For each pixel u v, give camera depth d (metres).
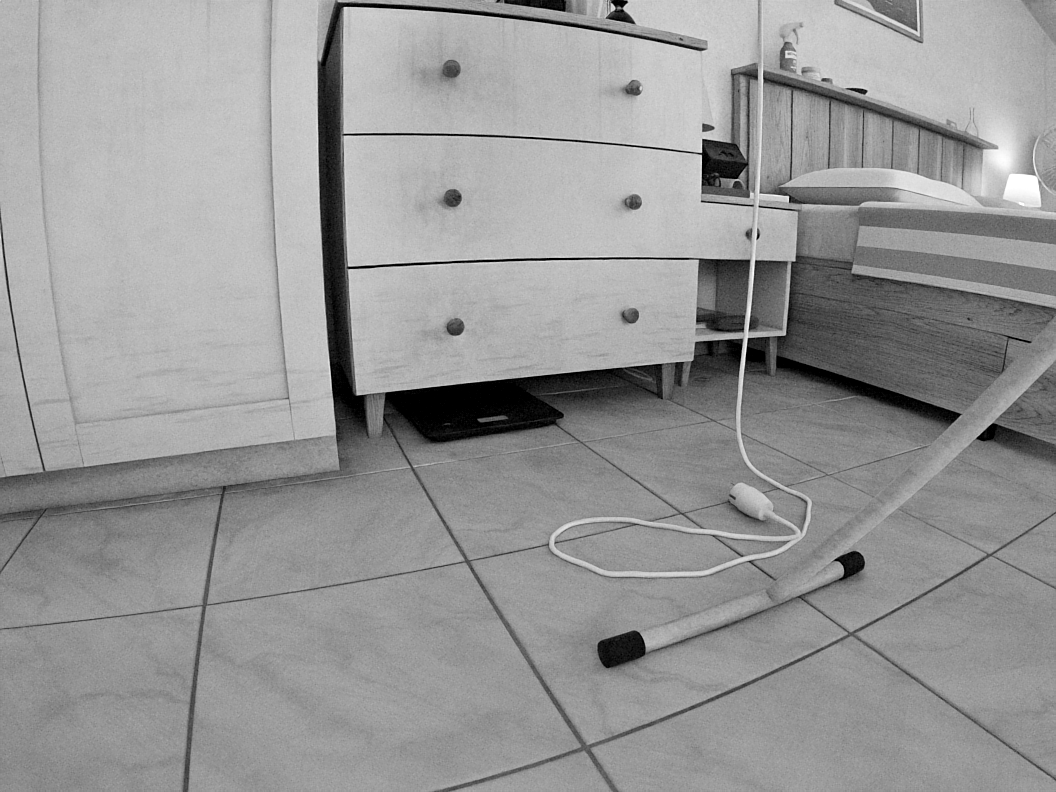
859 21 1.839
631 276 1.263
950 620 0.579
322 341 0.910
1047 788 0.342
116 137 0.707
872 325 1.392
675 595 0.674
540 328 1.217
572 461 1.075
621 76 1.123
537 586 0.700
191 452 0.873
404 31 0.946
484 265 1.135
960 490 0.905
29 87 0.625
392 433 1.226
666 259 1.295
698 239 1.303
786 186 1.724
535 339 1.220
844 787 0.393
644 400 1.440
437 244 1.089
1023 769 0.367
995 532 0.757
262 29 0.742
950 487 0.919
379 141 0.993
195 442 0.872
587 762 0.445
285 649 0.572
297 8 0.744
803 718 0.473
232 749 0.437
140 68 0.690
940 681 0.490
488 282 1.148
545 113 1.090
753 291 1.721
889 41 1.921
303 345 0.900
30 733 0.407
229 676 0.524
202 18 0.702
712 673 0.542
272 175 0.810
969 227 1.096
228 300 0.843
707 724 0.478
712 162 1.583
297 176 0.824
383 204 1.029
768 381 1.620
